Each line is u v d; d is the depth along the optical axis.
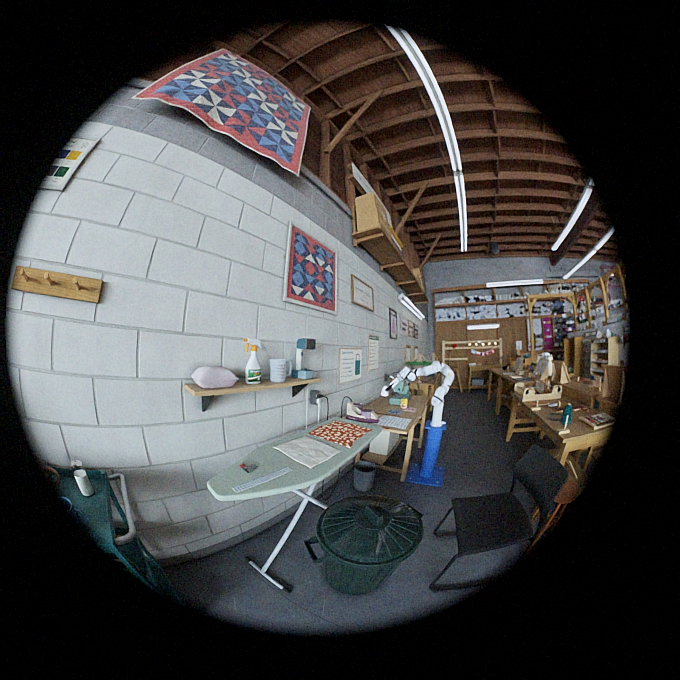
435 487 1.269
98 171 0.292
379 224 1.759
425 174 3.103
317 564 0.596
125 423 0.477
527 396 1.313
